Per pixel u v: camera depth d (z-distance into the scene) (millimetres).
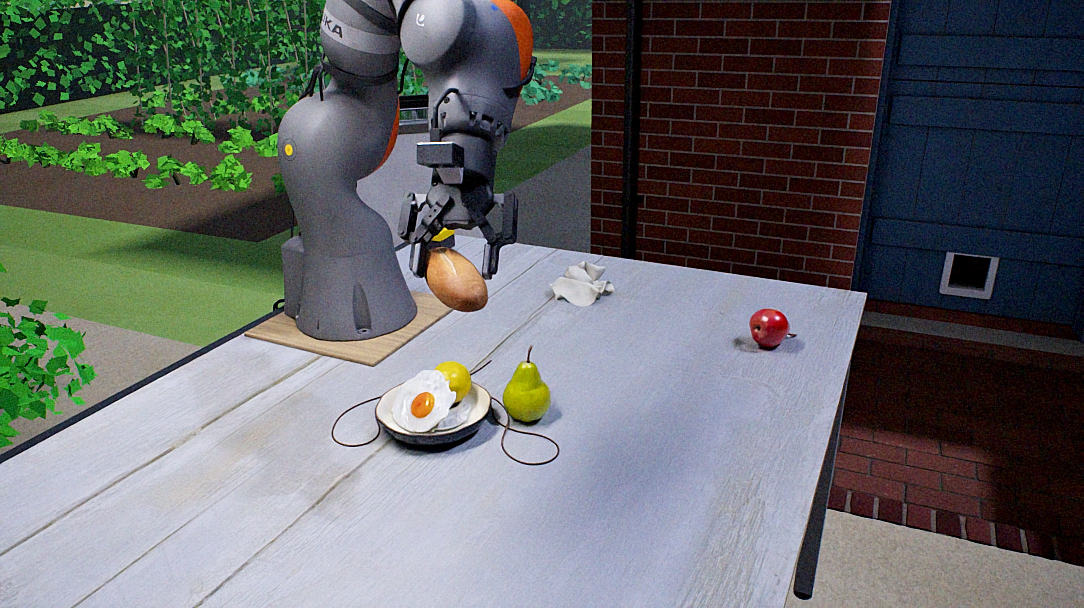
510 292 1701
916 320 3695
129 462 1140
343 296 1465
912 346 3450
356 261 1455
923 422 2886
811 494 1032
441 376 1199
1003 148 3432
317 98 1373
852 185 3463
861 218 3632
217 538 981
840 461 2676
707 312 1578
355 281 1463
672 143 3737
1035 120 3322
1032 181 3431
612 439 1166
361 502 1042
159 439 1195
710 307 1600
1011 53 3269
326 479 1092
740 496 1033
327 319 1475
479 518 1006
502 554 943
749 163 3619
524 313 1596
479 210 911
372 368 1393
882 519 2201
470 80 918
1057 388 3083
